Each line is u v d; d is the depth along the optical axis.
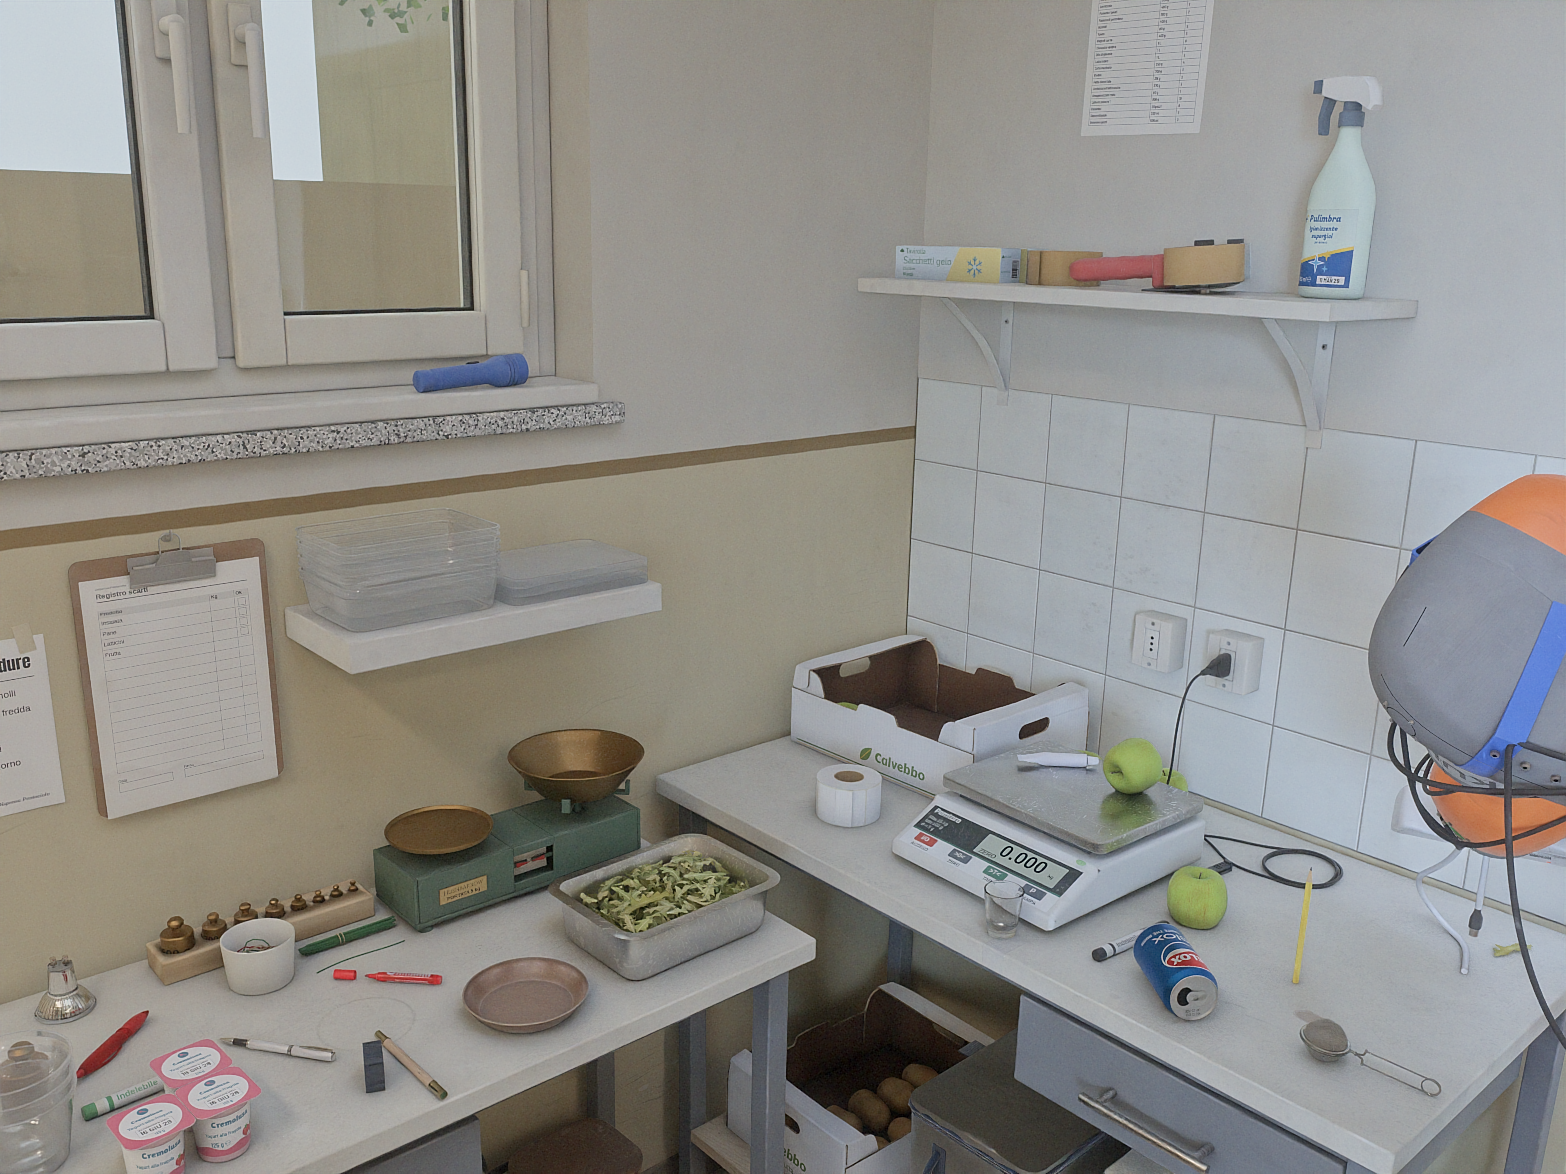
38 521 1.509
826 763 2.210
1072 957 1.627
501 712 1.977
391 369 1.852
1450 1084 1.391
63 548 1.533
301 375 1.770
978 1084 2.016
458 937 1.743
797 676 2.267
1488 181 1.649
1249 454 1.951
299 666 1.753
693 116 1.981
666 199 1.980
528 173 1.927
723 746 2.290
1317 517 1.887
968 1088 2.007
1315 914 1.741
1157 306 1.757
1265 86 1.844
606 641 2.078
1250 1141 1.438
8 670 1.520
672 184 1.982
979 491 2.351
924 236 2.353
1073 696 2.147
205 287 1.645
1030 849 1.765
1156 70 1.964
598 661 2.076
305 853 1.814
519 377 1.876
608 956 1.661
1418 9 1.678
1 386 1.540
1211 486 2.006
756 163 2.076
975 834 1.821
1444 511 1.753
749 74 2.032
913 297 2.368
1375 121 1.740
